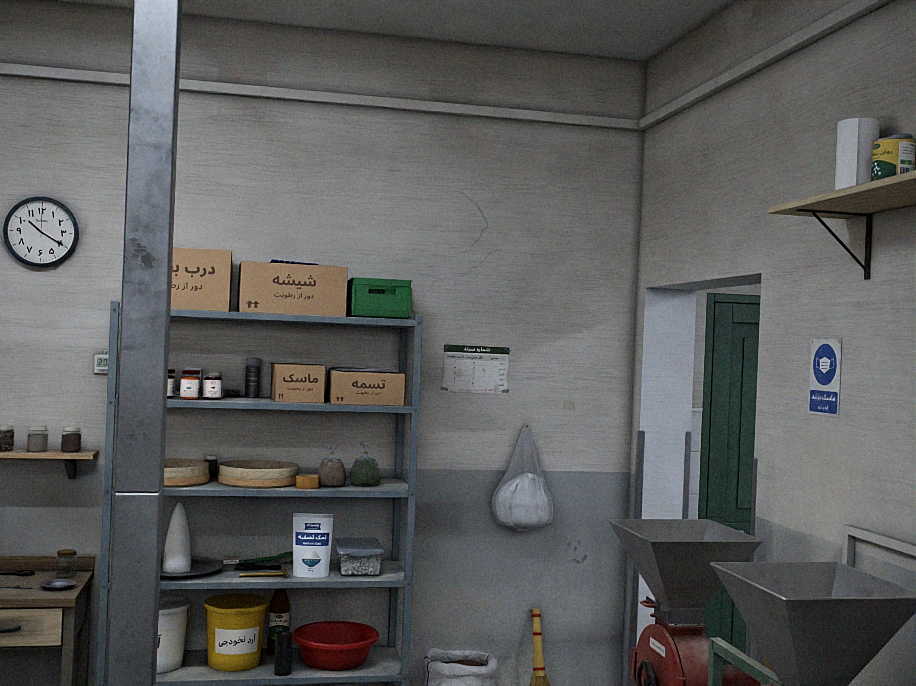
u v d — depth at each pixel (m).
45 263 4.099
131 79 1.569
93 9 4.160
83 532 4.173
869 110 2.946
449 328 4.479
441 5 3.990
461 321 4.490
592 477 4.623
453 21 4.181
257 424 4.313
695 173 4.089
